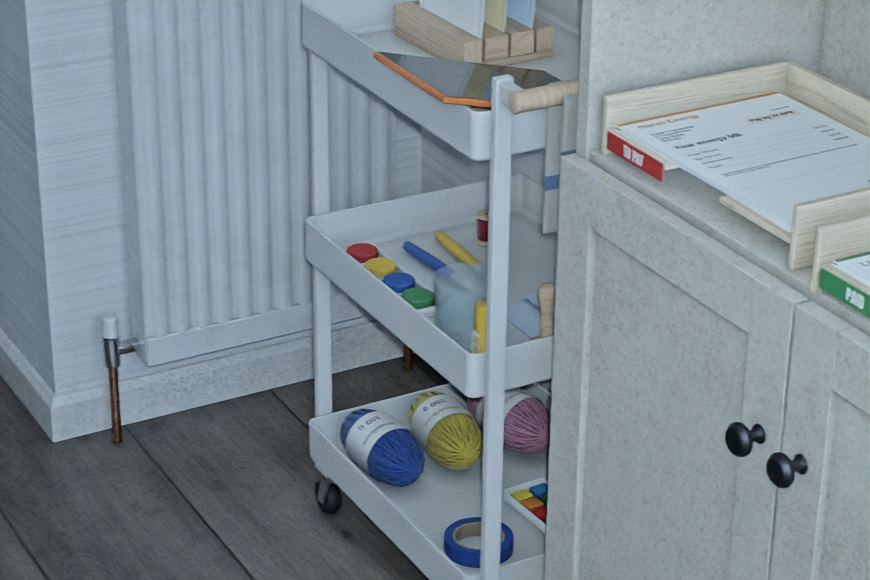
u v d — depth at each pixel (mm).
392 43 2682
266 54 3004
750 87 2269
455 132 2361
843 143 2144
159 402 3232
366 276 2650
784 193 2026
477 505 2831
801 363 1924
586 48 2175
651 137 2152
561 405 2336
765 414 1992
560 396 2334
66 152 3005
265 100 3029
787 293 1933
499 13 2611
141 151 2966
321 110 2740
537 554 2726
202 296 3105
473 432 2877
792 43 2301
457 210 2907
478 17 2583
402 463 2823
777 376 1962
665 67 2226
